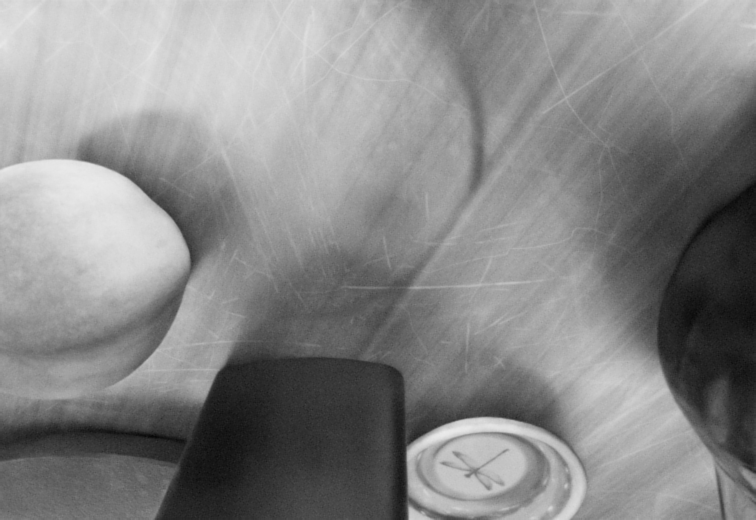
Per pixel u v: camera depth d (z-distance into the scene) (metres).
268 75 0.173
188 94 0.178
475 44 0.165
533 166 0.184
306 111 0.179
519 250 0.201
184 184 0.196
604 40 0.162
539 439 0.221
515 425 0.219
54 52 0.174
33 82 0.179
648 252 0.199
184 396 0.254
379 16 0.162
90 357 0.151
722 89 0.167
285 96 0.177
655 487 0.267
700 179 0.183
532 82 0.169
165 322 0.171
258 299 0.221
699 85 0.167
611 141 0.178
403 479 0.187
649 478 0.264
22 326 0.135
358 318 0.223
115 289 0.145
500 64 0.167
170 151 0.189
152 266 0.156
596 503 0.277
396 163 0.186
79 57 0.174
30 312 0.134
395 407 0.214
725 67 0.164
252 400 0.215
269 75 0.173
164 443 0.263
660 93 0.169
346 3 0.161
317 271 0.212
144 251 0.155
